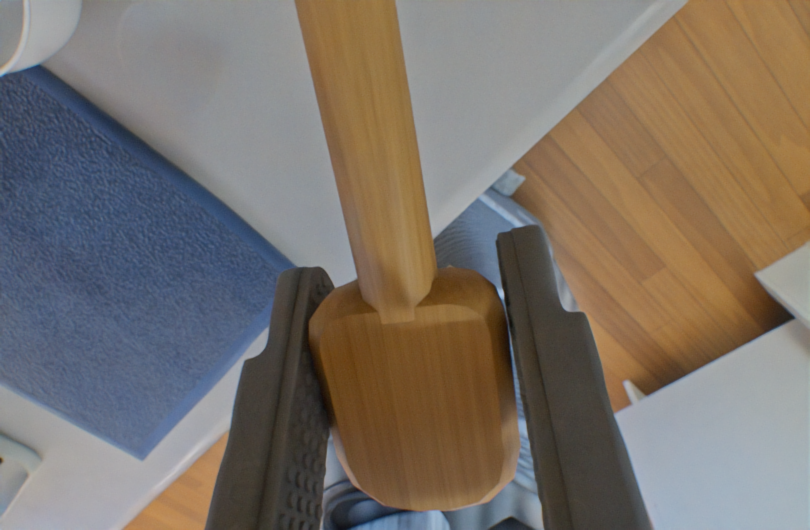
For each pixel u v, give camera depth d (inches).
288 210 10.97
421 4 8.40
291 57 9.11
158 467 17.51
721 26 37.16
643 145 42.77
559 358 3.18
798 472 38.34
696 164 43.21
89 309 13.16
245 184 10.71
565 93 8.98
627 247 48.53
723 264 48.48
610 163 43.97
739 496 40.57
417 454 4.00
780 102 39.69
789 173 42.81
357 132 3.06
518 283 3.68
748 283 49.38
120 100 9.93
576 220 47.46
